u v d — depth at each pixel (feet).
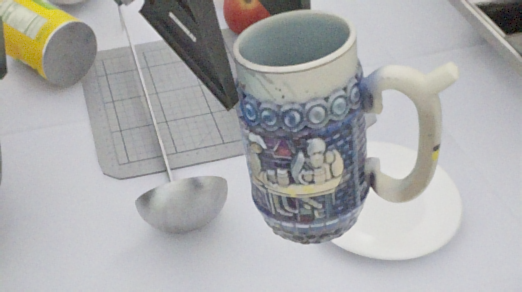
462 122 2.125
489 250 1.777
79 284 1.756
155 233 1.864
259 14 2.325
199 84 2.300
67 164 2.068
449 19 2.522
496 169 1.978
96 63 2.408
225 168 2.028
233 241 1.833
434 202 1.857
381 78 1.126
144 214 1.724
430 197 1.875
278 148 1.195
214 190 1.689
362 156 1.266
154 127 2.105
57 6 2.700
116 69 2.379
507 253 1.767
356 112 1.170
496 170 1.976
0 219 1.924
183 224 1.713
